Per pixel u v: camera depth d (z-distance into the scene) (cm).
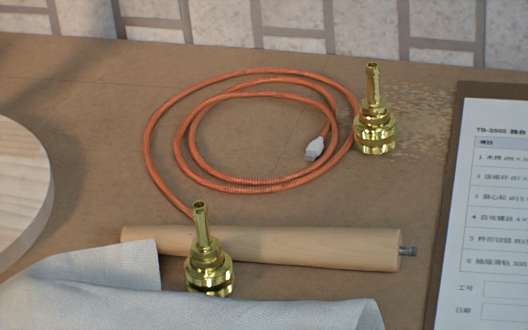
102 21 117.1
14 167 100.0
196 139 104.0
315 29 111.6
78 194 99.6
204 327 84.8
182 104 108.1
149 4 114.5
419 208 94.8
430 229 92.9
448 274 88.4
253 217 95.6
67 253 93.4
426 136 101.7
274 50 113.6
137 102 108.9
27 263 93.5
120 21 116.7
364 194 96.7
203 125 105.4
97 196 99.2
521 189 94.9
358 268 89.0
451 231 91.9
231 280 88.9
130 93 110.1
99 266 92.3
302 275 90.2
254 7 112.0
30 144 102.3
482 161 98.0
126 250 92.1
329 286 89.0
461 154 98.9
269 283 89.8
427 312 85.7
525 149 98.7
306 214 95.4
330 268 90.5
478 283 87.4
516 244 90.2
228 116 106.1
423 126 102.8
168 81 111.0
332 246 88.7
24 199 96.7
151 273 90.8
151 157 102.5
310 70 110.5
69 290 86.4
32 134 103.4
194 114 105.5
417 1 107.0
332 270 90.3
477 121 102.1
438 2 106.5
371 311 84.9
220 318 85.1
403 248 88.7
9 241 92.9
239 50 114.0
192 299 86.3
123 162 102.3
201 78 110.9
